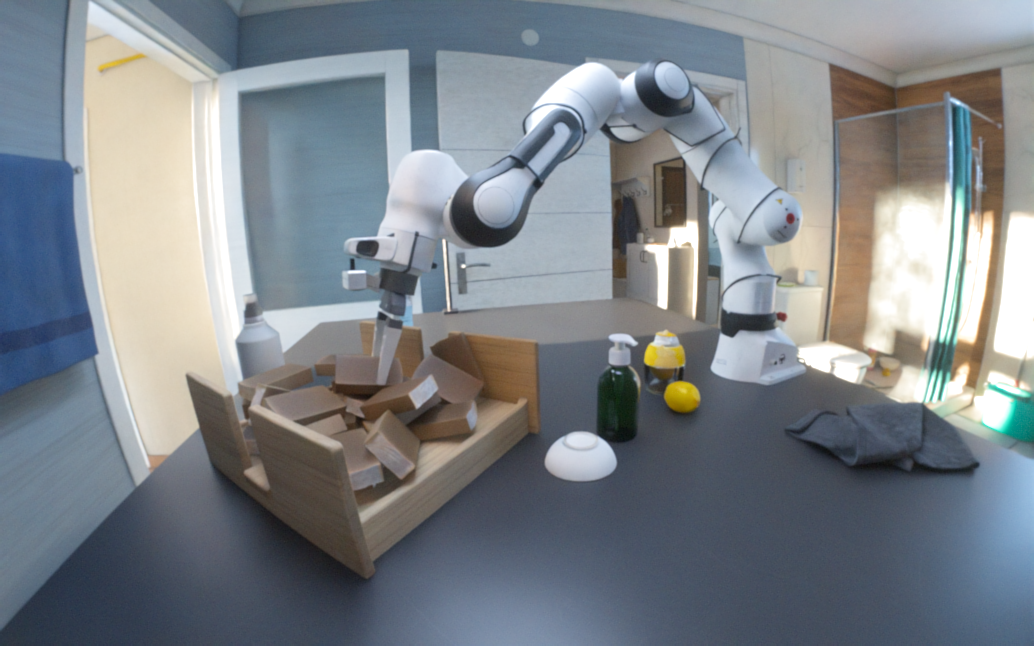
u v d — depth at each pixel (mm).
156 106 1562
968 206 1666
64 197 628
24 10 460
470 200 507
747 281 775
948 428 476
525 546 407
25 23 474
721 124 692
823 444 508
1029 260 1675
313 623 299
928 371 1907
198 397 499
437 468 469
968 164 1611
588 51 1962
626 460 561
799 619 274
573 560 383
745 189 703
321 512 364
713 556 367
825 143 2383
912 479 417
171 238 1741
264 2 1550
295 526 414
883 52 2034
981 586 237
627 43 1988
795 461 509
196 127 1507
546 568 375
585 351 1069
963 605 228
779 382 786
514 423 616
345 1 1652
